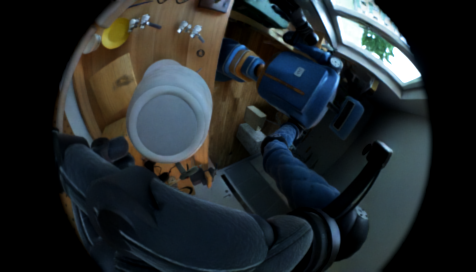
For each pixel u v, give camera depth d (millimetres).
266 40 1211
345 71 1413
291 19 183
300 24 200
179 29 201
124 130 232
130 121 91
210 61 383
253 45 1191
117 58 124
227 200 1491
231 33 916
